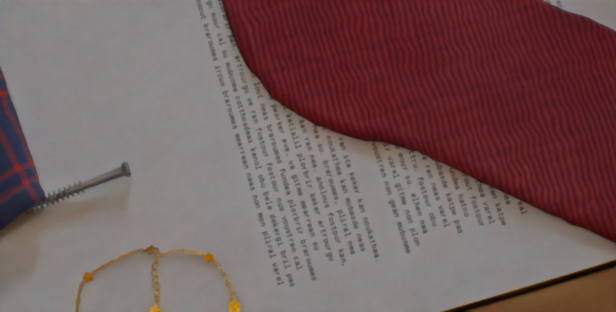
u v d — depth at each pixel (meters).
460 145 0.644
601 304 0.622
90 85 0.670
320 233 0.641
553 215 0.632
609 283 0.625
